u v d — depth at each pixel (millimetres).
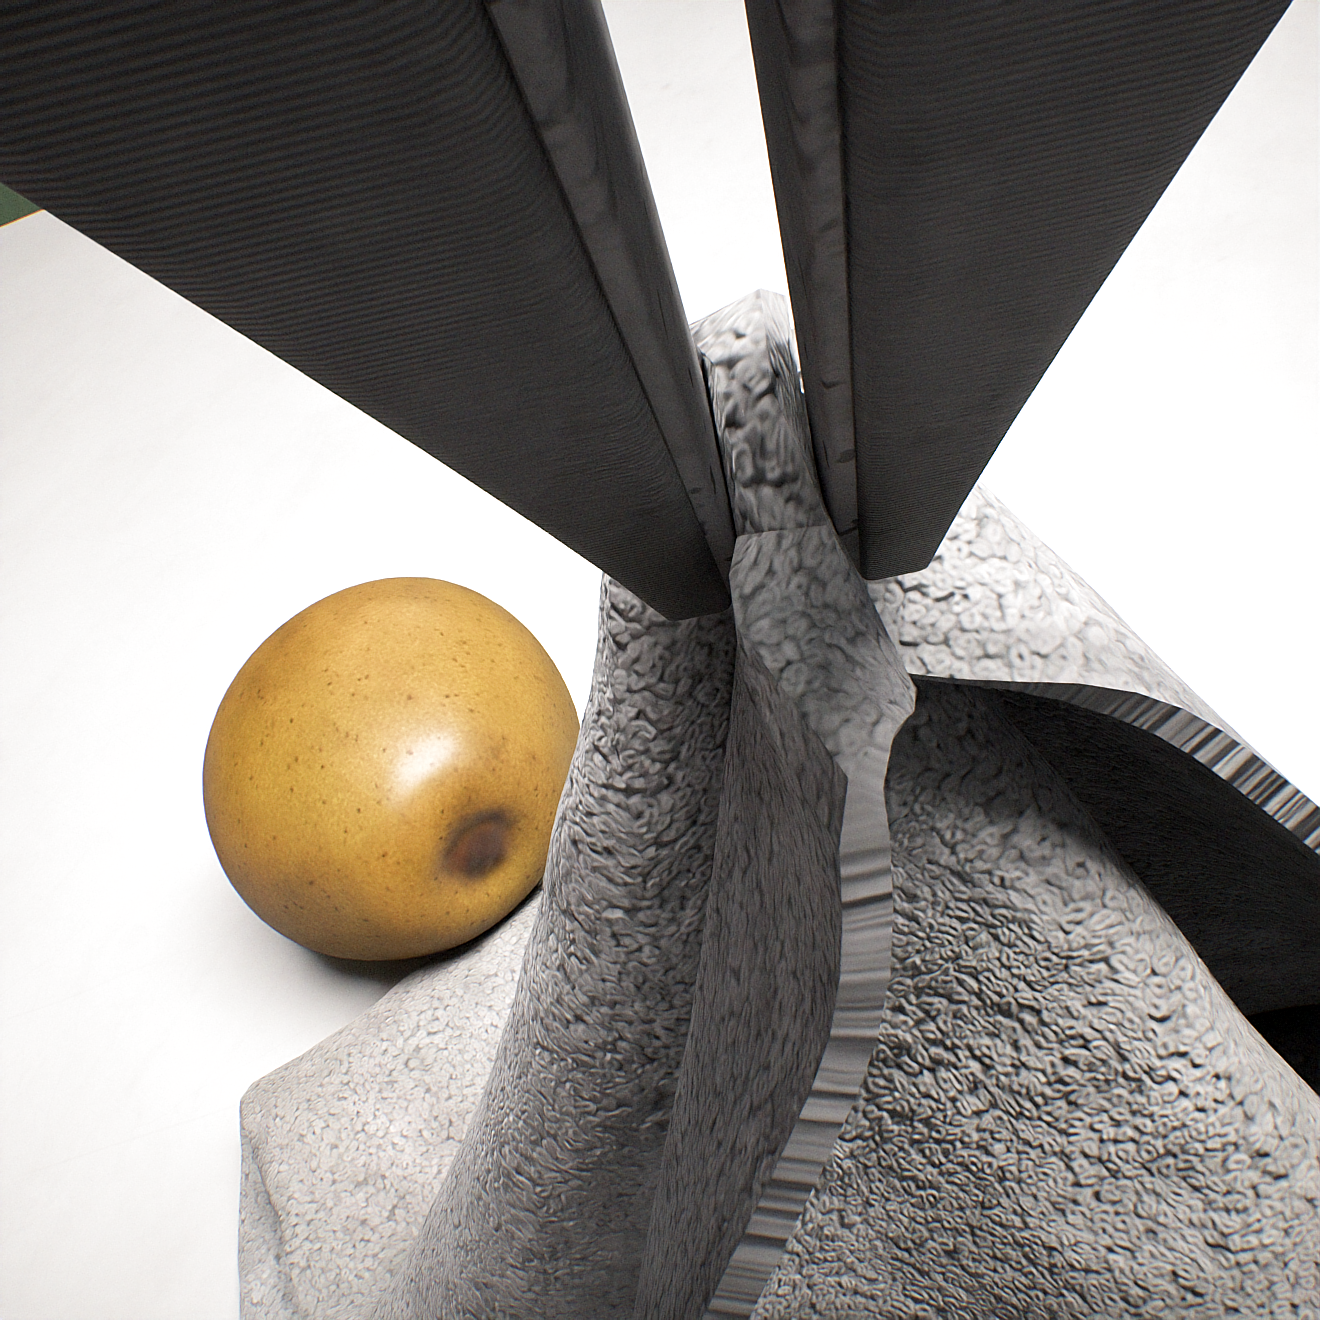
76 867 293
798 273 52
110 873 289
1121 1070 99
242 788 224
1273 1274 101
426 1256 151
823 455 65
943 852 95
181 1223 228
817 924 67
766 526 70
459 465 53
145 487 398
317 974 259
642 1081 113
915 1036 103
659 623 89
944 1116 105
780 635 66
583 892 104
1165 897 157
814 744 62
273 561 358
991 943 98
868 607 70
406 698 219
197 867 285
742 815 80
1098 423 327
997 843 94
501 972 228
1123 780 126
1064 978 98
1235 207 383
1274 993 190
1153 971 98
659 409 53
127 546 378
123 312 487
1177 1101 99
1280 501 295
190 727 318
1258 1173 100
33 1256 229
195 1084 247
